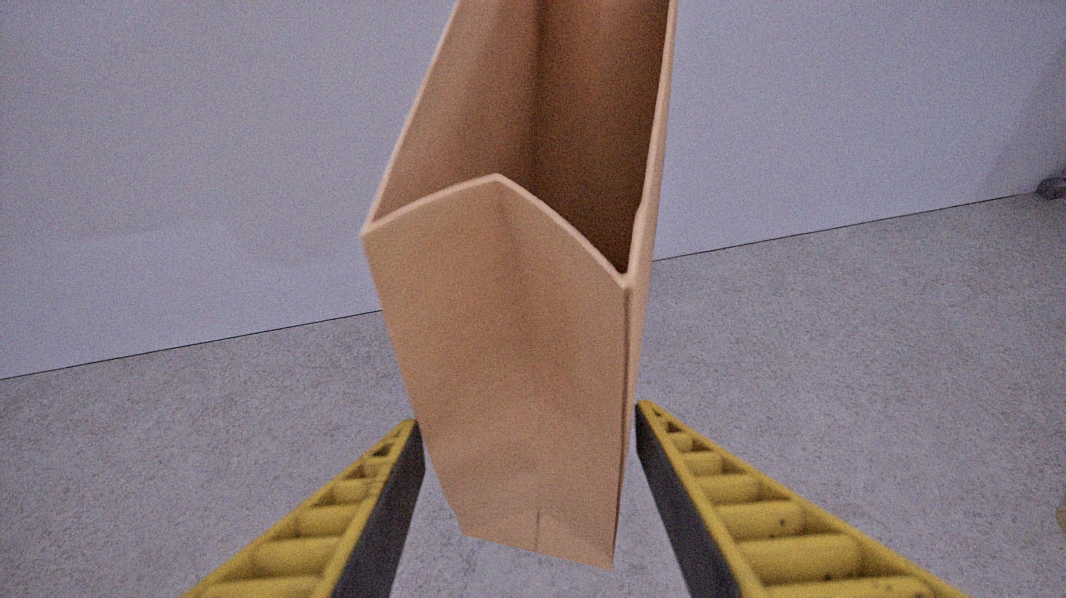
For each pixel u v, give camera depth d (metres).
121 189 0.673
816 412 0.707
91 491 0.680
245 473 0.687
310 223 0.754
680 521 0.126
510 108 0.222
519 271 0.133
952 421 0.689
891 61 0.775
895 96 0.814
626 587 0.572
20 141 0.616
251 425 0.737
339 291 0.839
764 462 0.663
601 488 0.200
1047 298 0.825
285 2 0.581
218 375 0.801
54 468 0.706
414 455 0.166
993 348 0.765
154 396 0.780
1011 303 0.822
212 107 0.633
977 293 0.840
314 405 0.755
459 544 0.612
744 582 0.091
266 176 0.699
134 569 0.611
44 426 0.753
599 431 0.156
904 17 0.735
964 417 0.692
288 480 0.677
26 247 0.696
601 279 0.090
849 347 0.779
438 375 0.150
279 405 0.758
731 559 0.097
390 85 0.658
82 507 0.666
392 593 0.579
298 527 0.124
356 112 0.670
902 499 0.622
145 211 0.697
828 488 0.636
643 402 0.175
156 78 0.603
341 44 0.618
